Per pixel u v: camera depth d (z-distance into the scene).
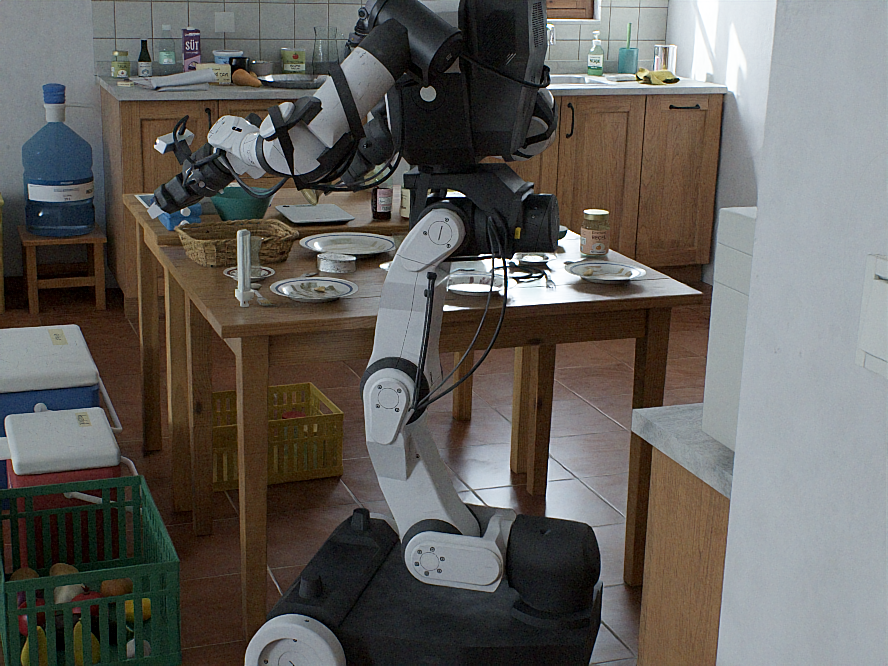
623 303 3.101
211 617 3.177
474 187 2.653
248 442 2.934
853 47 1.015
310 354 2.940
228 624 3.147
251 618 3.051
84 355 3.826
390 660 2.775
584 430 4.455
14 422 3.532
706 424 1.724
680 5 6.485
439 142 2.607
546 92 2.840
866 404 1.029
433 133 2.602
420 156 2.636
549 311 3.041
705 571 1.762
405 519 2.883
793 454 1.121
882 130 0.991
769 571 1.166
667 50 6.244
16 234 5.827
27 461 3.306
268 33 5.969
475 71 2.521
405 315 2.766
